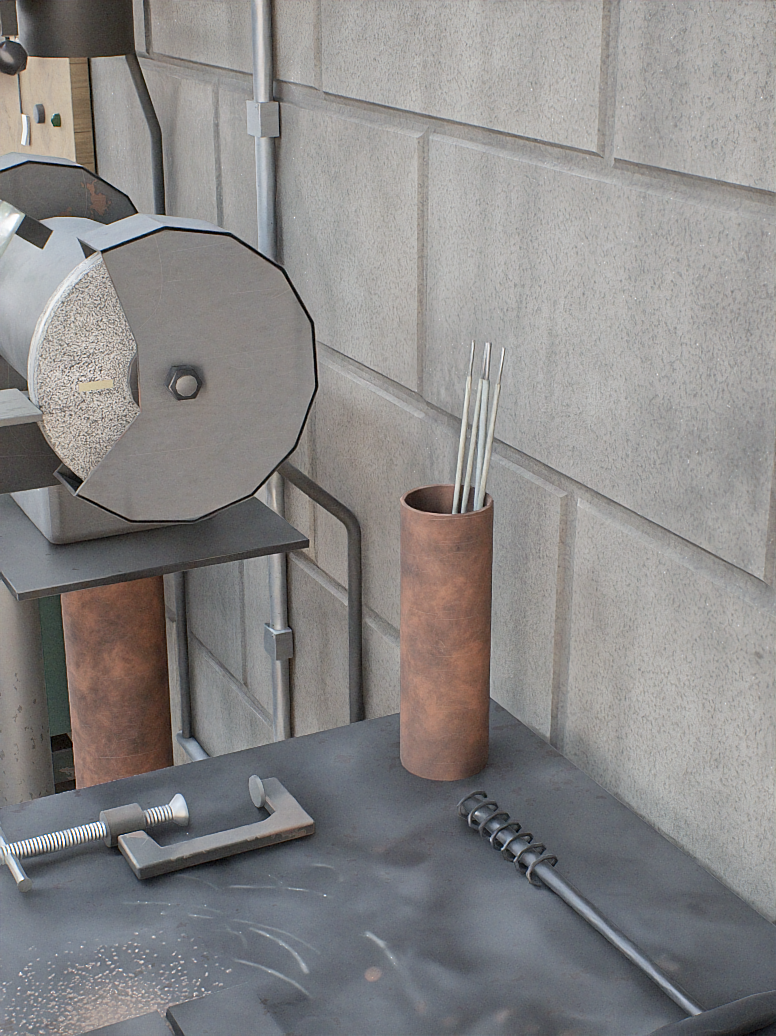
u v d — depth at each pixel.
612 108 1.069
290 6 1.484
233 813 1.104
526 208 1.175
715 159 0.973
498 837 1.059
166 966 0.944
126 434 1.159
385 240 1.386
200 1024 0.886
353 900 1.007
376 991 0.922
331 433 1.557
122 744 1.426
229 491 1.212
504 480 1.270
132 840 1.048
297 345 1.199
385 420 1.445
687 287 1.019
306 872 1.036
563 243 1.139
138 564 1.259
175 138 1.812
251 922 0.985
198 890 1.017
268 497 1.678
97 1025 0.894
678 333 1.035
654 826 1.155
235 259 1.155
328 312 1.518
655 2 1.001
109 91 1.995
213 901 1.006
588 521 1.170
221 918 0.989
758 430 0.980
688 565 1.070
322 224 1.497
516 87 1.161
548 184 1.144
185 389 1.151
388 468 1.455
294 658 1.743
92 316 1.135
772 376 0.960
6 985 0.928
